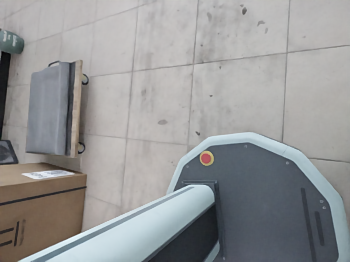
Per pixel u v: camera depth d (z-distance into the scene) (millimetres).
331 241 468
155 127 1054
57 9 1655
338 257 460
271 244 530
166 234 362
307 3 744
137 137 1112
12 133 1901
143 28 1151
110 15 1307
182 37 1012
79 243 266
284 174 527
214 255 539
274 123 769
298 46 748
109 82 1263
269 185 543
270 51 796
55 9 1671
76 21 1500
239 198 580
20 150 1794
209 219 542
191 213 457
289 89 752
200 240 477
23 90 1853
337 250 462
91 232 302
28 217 1011
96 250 253
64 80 1232
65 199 1177
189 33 993
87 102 1360
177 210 419
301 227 500
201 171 646
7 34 1793
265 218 542
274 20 797
